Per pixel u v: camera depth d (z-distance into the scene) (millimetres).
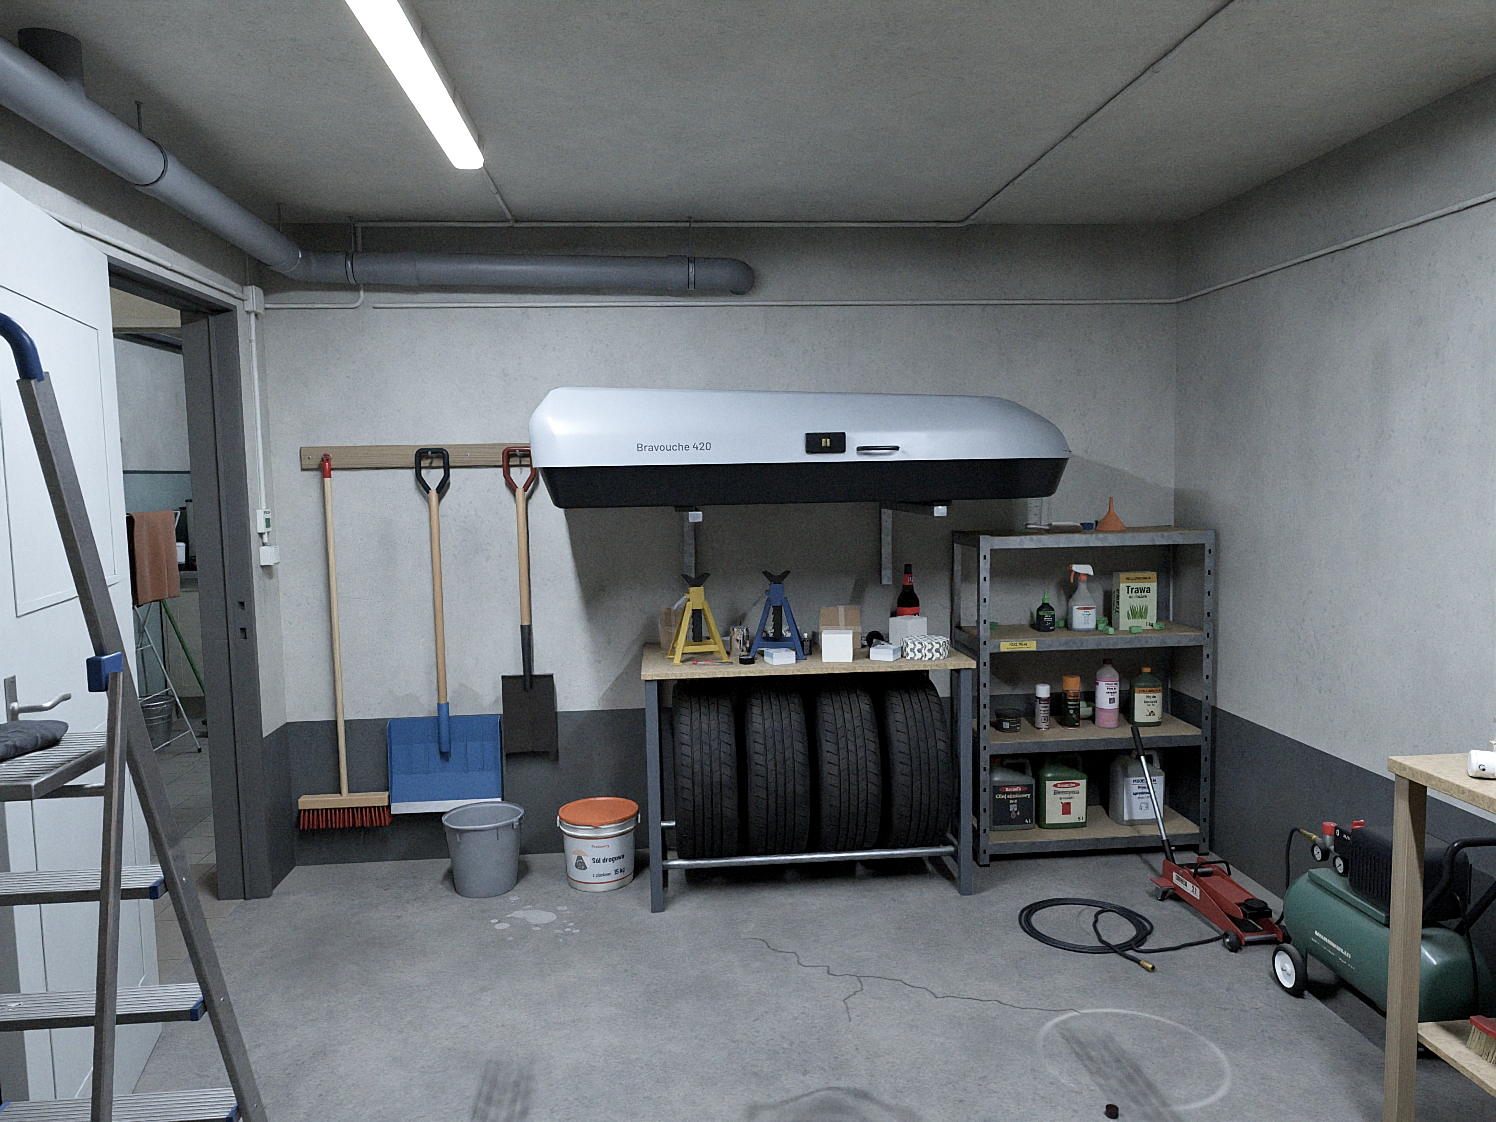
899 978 2978
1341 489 3106
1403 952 2108
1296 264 3293
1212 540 3765
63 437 1235
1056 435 3312
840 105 2644
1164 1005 2801
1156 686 3921
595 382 3883
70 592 2200
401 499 3858
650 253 3860
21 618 1942
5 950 1850
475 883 3591
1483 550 2577
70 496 1247
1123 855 3884
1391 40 2302
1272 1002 2806
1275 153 3128
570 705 3977
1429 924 2510
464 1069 2563
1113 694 3908
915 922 3344
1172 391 4077
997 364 4008
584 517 3922
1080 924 3306
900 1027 2717
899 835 3532
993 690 4118
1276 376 3415
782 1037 2680
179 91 2463
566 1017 2799
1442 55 2393
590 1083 2493
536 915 3454
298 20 2096
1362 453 3009
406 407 3831
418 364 3822
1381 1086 2420
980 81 2499
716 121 2746
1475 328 2584
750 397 3214
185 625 6319
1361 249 2990
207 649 3552
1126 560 4120
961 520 4048
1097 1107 2362
